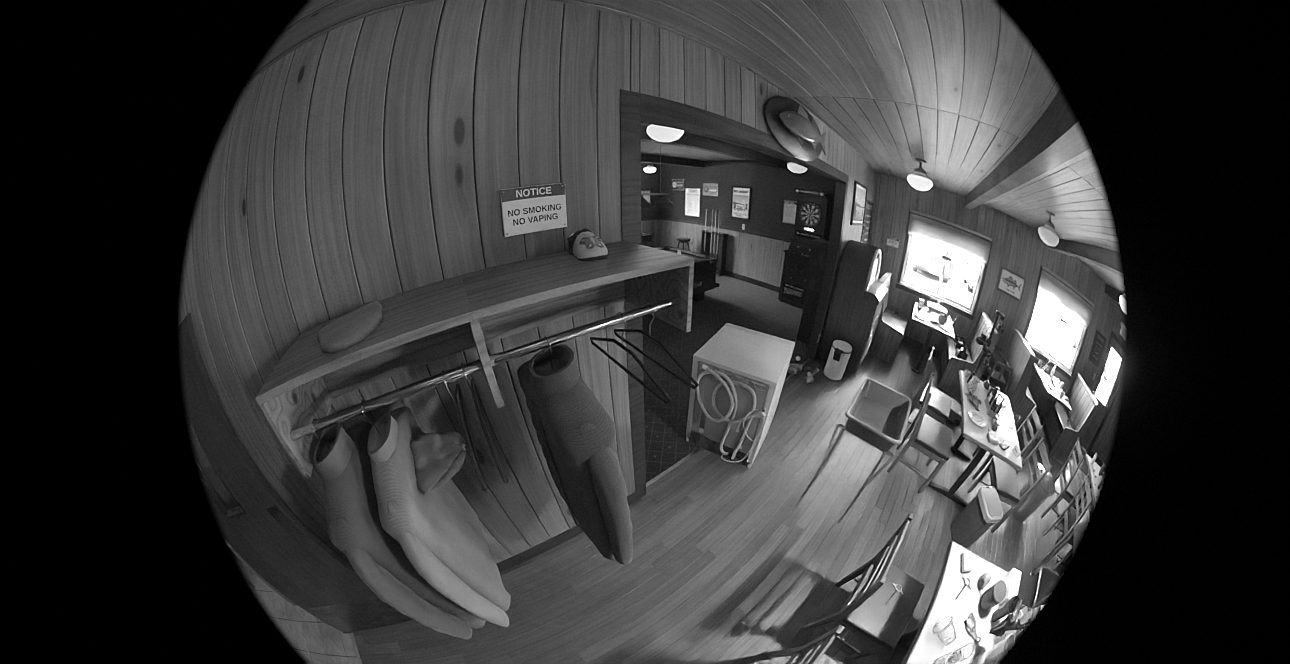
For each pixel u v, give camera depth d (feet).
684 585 4.350
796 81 3.785
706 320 15.071
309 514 1.437
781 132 4.812
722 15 2.112
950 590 1.326
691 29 2.564
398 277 2.097
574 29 2.037
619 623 3.606
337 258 1.565
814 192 13.808
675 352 12.276
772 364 6.227
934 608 1.253
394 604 0.876
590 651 3.018
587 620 3.608
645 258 2.768
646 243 26.765
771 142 4.786
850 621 2.185
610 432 2.113
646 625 3.586
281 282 1.103
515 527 4.160
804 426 8.179
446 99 1.703
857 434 4.414
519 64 1.958
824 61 2.693
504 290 2.013
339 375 1.792
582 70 2.372
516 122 2.264
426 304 1.827
